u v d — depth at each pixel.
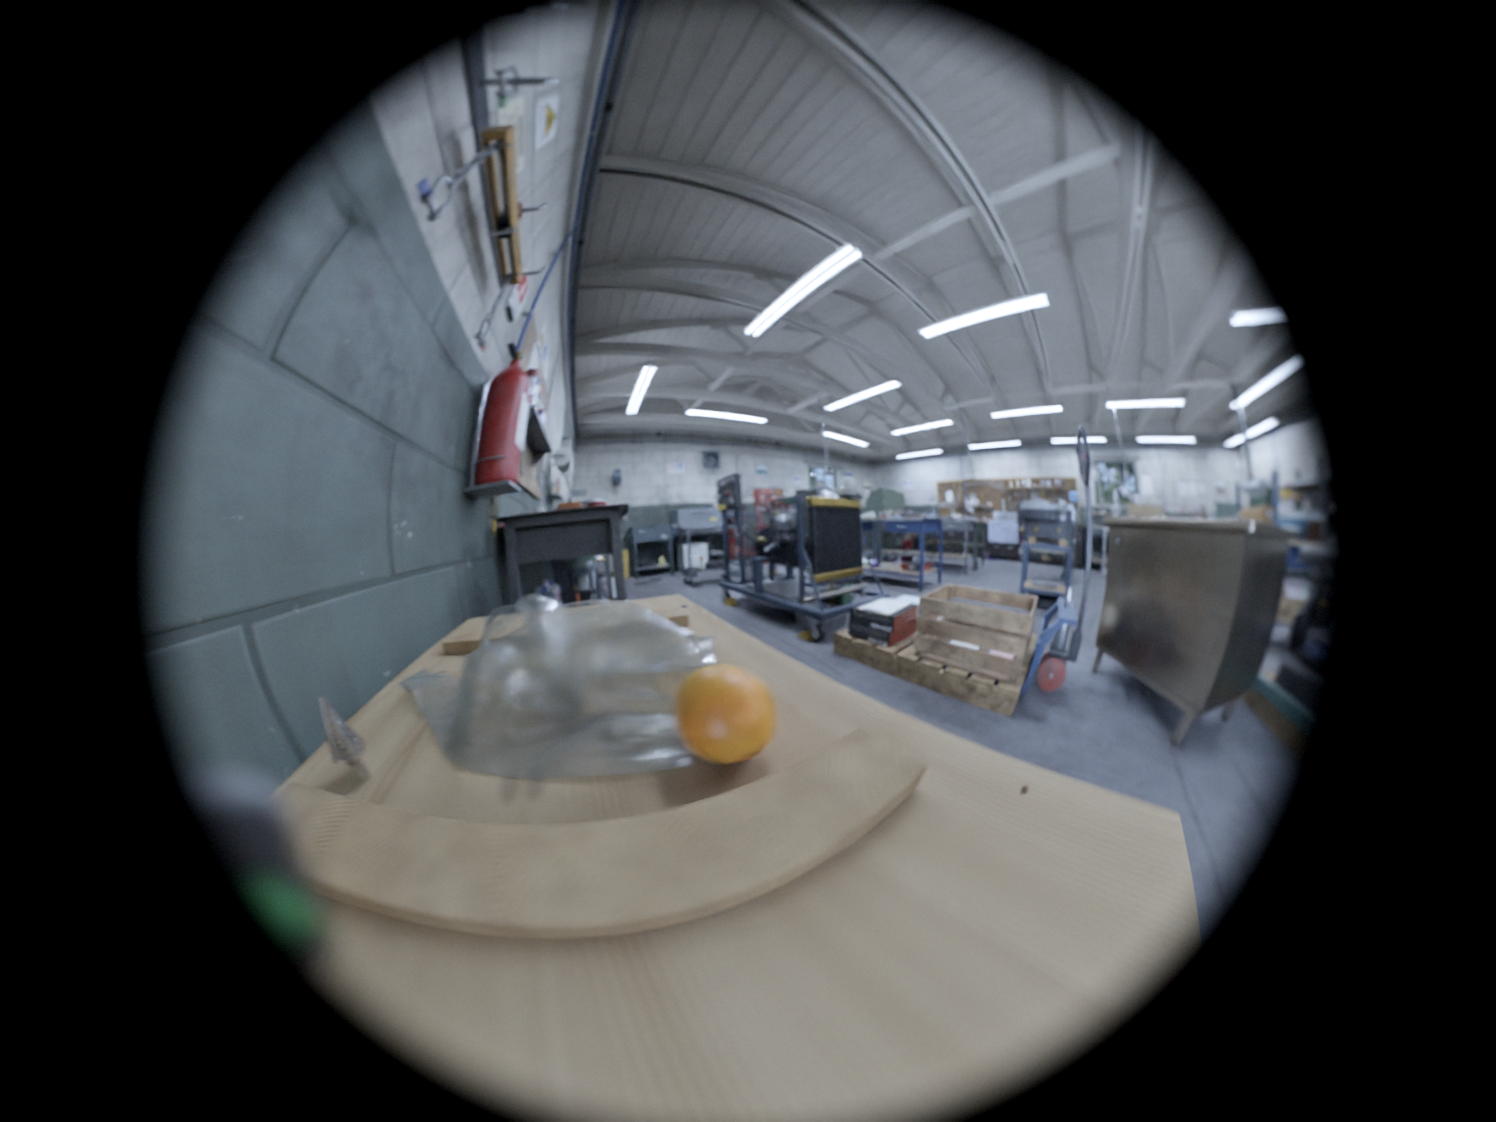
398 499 0.227
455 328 0.236
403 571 0.251
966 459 5.523
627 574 5.107
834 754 0.137
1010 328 1.790
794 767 0.131
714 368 4.952
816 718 0.208
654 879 0.058
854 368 4.942
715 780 0.147
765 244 1.530
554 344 1.354
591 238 0.898
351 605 0.108
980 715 0.767
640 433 5.347
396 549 0.230
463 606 0.505
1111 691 0.355
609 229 0.876
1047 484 3.467
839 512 2.076
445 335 0.214
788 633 2.103
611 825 0.085
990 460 4.894
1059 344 1.265
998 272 0.982
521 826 0.065
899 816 0.093
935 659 1.111
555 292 0.887
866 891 0.052
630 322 2.484
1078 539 2.699
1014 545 4.280
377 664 0.142
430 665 0.222
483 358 0.441
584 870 0.054
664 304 2.345
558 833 0.070
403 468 0.228
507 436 0.568
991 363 2.805
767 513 2.774
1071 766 0.259
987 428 4.693
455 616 0.451
